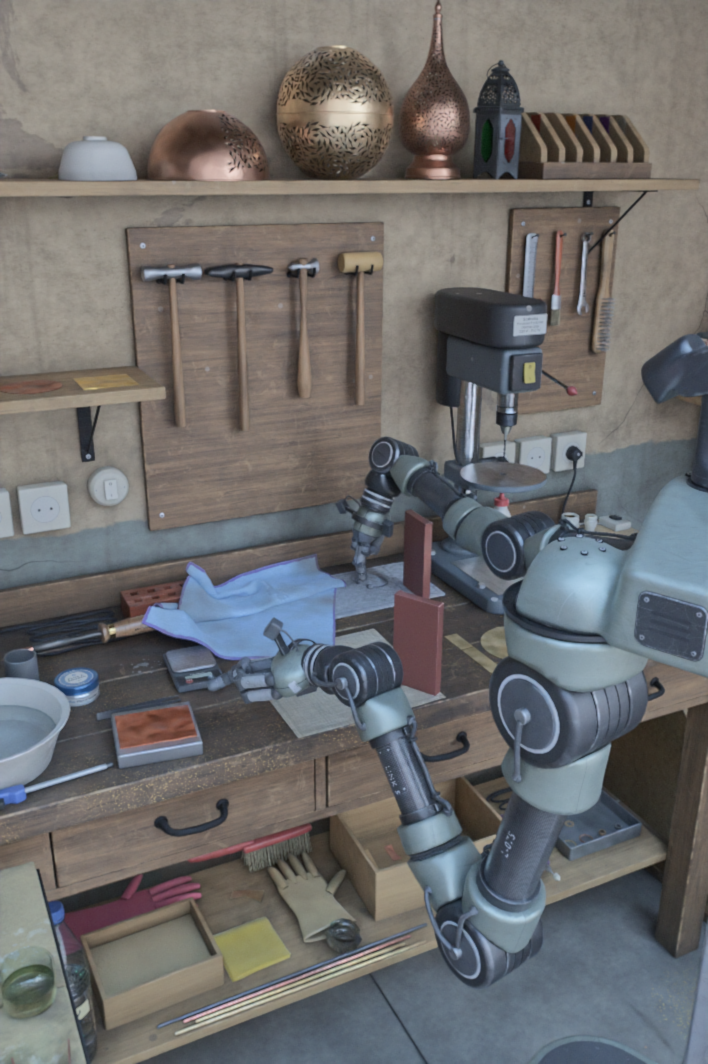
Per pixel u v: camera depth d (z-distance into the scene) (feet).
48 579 5.970
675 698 6.171
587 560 2.926
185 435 6.000
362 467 6.642
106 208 5.424
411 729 4.061
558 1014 6.647
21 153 5.147
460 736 5.417
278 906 6.497
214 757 4.600
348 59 5.160
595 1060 5.339
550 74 6.376
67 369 5.613
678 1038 6.474
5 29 4.934
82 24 5.079
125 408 5.838
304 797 5.082
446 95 6.101
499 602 6.025
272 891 6.629
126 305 5.644
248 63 5.510
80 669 5.168
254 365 6.052
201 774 4.566
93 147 4.790
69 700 5.010
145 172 5.454
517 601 3.008
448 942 3.747
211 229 5.661
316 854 6.983
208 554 6.356
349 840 6.614
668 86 6.813
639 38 6.585
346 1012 6.649
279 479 6.388
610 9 6.417
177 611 5.603
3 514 5.609
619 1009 6.690
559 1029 6.532
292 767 4.982
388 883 6.302
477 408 6.433
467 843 3.914
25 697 4.764
